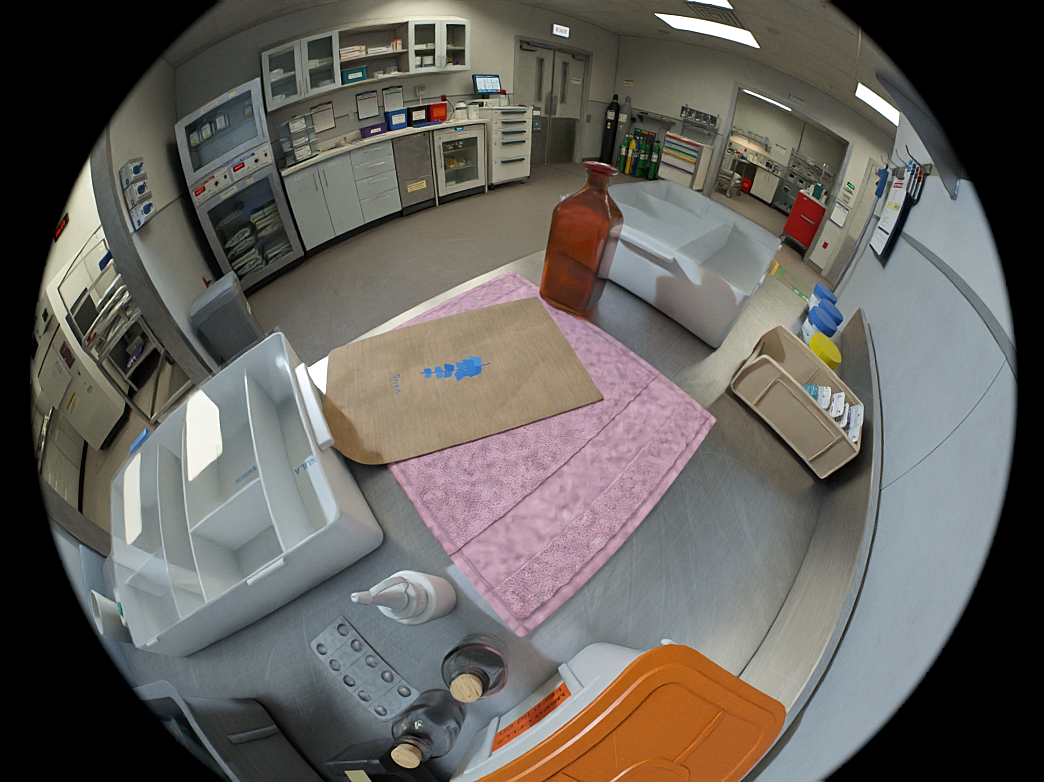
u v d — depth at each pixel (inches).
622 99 139.77
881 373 10.87
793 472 10.51
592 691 3.88
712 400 12.89
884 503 5.98
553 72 110.95
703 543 9.04
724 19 32.19
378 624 7.16
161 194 24.60
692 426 11.83
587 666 5.35
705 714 2.57
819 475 9.97
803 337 15.21
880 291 14.01
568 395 12.51
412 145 85.65
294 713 4.02
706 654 6.47
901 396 7.68
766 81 65.35
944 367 3.91
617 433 11.59
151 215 19.79
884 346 11.37
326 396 11.80
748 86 76.21
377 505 9.66
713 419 12.06
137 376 54.07
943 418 3.49
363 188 85.33
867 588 4.15
